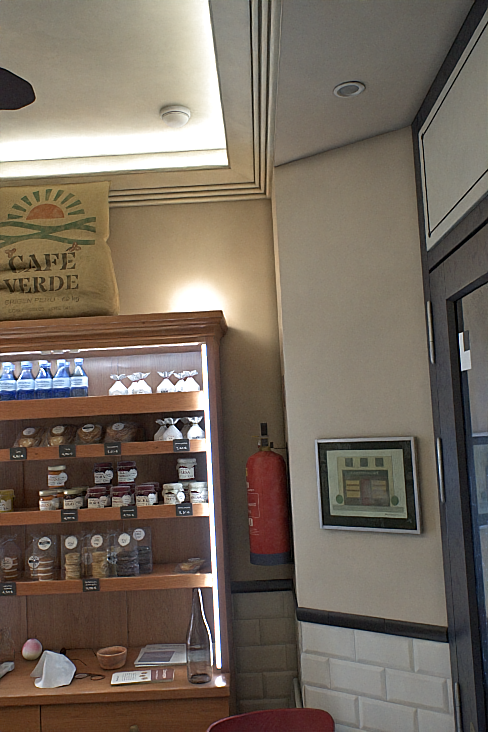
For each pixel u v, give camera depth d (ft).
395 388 7.115
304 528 7.691
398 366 7.103
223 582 7.966
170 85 7.684
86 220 8.506
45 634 9.032
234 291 9.392
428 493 6.872
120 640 9.005
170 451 8.148
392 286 7.172
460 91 5.312
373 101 6.530
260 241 9.438
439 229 6.105
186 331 8.187
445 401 6.353
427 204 6.458
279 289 8.281
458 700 6.373
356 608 7.288
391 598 7.063
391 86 6.249
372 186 7.344
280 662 8.998
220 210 9.483
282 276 7.975
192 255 9.443
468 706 6.128
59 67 7.182
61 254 8.337
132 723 7.531
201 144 9.354
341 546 7.416
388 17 5.158
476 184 5.055
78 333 8.192
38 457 8.176
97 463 8.610
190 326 8.156
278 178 8.054
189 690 7.499
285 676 8.984
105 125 8.614
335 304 7.557
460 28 5.422
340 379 7.490
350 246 7.474
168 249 9.457
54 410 8.216
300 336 7.806
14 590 8.047
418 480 6.920
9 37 6.590
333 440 7.441
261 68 6.234
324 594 7.516
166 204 9.506
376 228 7.300
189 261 9.438
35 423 9.249
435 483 6.834
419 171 6.861
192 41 6.822
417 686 6.871
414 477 6.896
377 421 7.220
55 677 7.778
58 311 8.169
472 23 5.072
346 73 5.969
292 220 7.921
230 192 9.366
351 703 7.283
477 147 4.990
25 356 8.740
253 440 9.230
